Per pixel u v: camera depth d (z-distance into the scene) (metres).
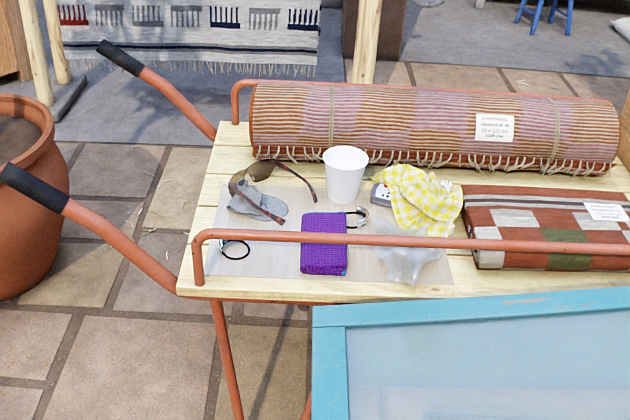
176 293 1.039
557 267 1.042
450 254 1.103
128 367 1.502
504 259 1.033
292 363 1.535
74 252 1.843
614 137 1.232
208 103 2.663
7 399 1.400
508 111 1.239
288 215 1.175
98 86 2.778
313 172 1.301
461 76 3.008
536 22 3.522
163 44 2.261
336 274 1.039
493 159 1.275
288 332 1.619
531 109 1.243
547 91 2.920
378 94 1.255
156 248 1.873
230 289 1.009
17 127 1.629
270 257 1.075
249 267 1.052
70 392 1.431
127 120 2.520
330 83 1.389
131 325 1.615
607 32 3.723
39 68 2.395
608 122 1.234
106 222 0.966
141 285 1.740
